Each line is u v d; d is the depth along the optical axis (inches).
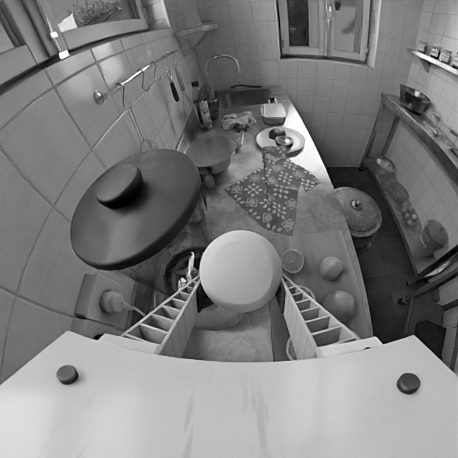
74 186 11.34
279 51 41.24
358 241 39.16
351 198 40.54
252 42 39.80
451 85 21.24
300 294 4.38
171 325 3.39
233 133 34.37
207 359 15.73
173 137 29.63
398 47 29.75
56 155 9.50
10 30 4.25
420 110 33.92
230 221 24.06
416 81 33.75
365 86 44.86
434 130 30.72
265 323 16.90
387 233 54.76
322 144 66.87
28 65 6.96
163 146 26.08
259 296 4.78
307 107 55.35
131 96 17.49
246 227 23.21
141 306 17.73
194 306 4.64
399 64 34.30
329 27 33.88
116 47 13.20
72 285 10.62
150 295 19.71
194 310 4.62
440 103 27.75
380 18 24.53
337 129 60.53
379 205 61.35
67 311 9.74
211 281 4.93
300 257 17.30
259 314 17.48
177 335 3.27
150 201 6.22
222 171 28.04
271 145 31.38
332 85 47.51
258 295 4.79
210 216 24.98
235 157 31.11
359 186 67.69
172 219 5.73
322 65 42.71
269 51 41.64
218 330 17.18
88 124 12.11
